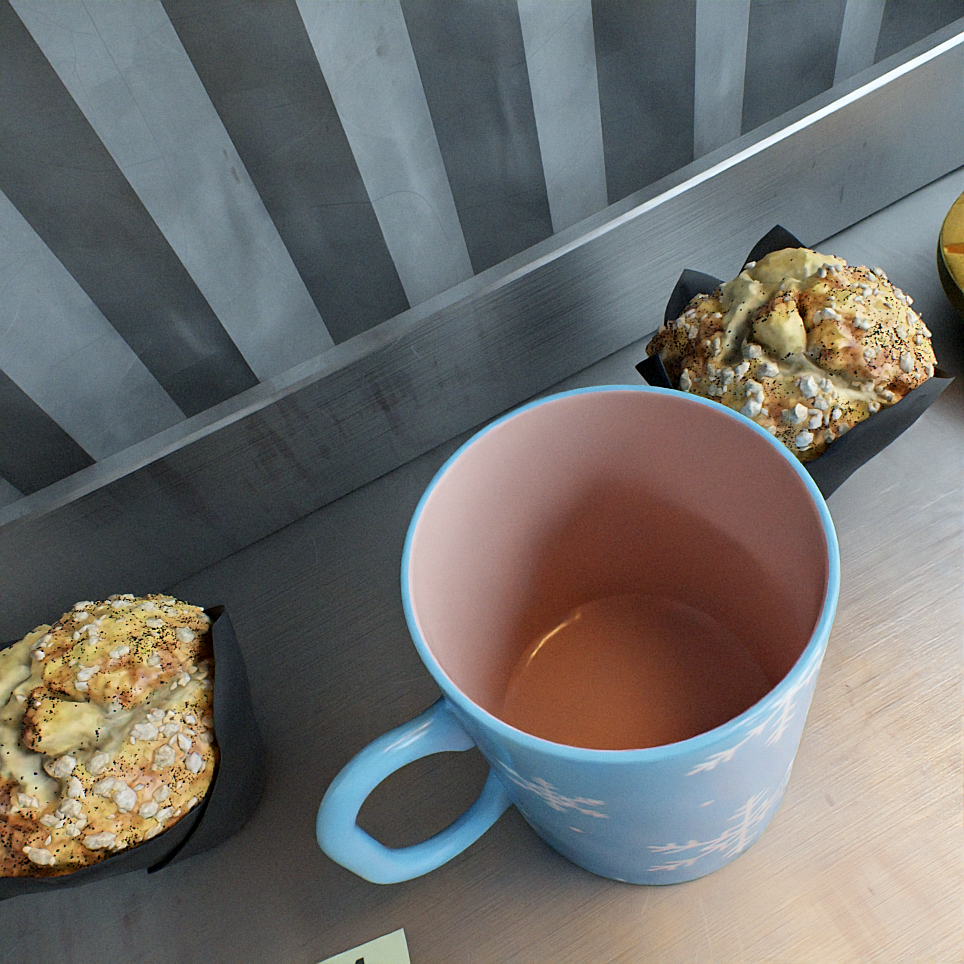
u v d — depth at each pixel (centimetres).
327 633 32.7
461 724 19.4
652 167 40.4
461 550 22.8
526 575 26.9
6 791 22.3
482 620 25.5
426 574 20.6
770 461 19.7
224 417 30.6
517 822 27.3
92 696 23.0
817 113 33.7
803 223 37.7
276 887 27.8
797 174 35.3
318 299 37.7
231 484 32.8
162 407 37.9
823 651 17.1
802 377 24.6
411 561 19.5
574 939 25.2
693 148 39.8
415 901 26.7
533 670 29.4
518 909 26.0
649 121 38.5
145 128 29.0
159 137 29.5
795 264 26.5
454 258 39.3
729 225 35.6
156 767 22.5
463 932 25.9
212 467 31.8
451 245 38.7
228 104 30.4
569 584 28.9
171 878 28.6
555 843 24.9
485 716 16.9
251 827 29.0
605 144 39.2
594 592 29.9
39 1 25.3
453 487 21.2
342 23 29.5
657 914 25.2
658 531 26.2
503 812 24.9
